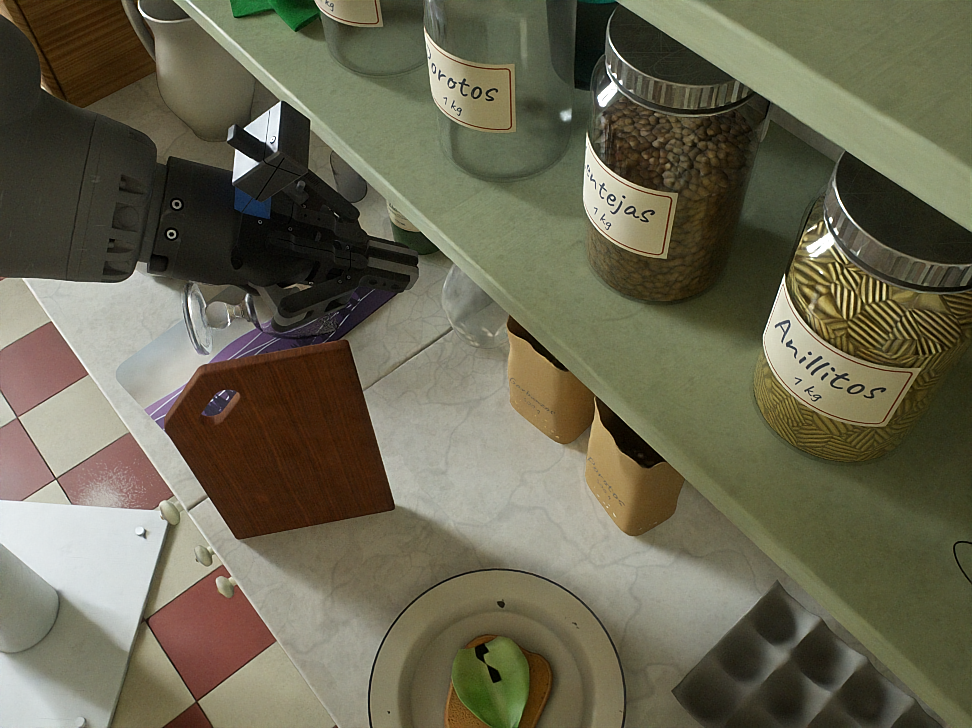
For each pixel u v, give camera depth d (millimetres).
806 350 493
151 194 566
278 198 631
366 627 926
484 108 636
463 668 882
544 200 688
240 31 813
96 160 538
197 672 1770
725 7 345
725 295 633
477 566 956
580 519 979
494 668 886
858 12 340
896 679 877
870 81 320
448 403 1065
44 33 1261
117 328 1144
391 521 988
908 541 532
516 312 645
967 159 298
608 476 920
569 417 979
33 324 2245
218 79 1223
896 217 427
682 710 870
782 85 336
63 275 563
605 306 633
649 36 505
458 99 640
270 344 1116
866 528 537
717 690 873
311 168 1281
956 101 312
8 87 496
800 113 337
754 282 638
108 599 1842
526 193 693
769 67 337
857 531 537
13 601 1683
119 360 1118
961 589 516
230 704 1734
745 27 338
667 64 492
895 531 536
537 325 630
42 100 537
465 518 986
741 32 339
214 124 1272
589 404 993
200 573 1878
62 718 1720
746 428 577
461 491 1003
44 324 2245
